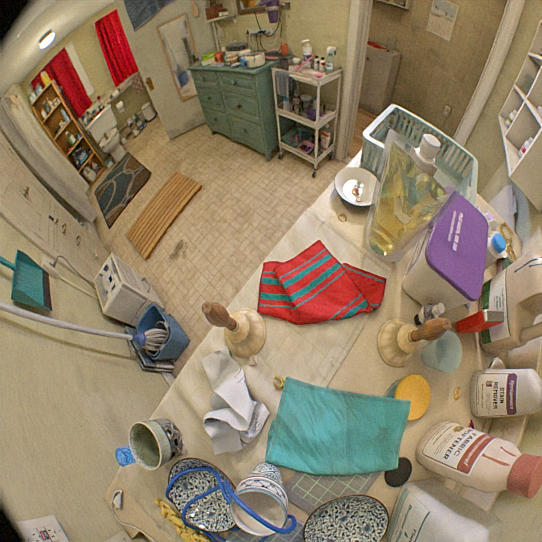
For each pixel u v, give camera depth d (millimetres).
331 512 233
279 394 324
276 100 1318
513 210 523
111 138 1726
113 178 1955
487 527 72
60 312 493
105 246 1500
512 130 438
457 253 275
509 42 269
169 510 212
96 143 1926
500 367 306
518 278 248
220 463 277
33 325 291
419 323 357
